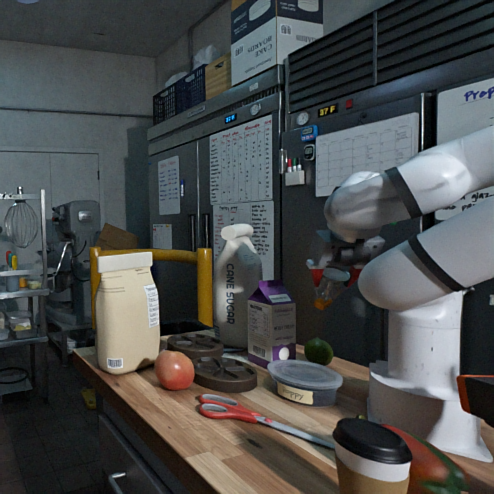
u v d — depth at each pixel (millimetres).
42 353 2450
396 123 1423
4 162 4199
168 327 1589
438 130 1320
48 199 4374
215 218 2490
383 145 1469
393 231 1474
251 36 2111
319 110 1776
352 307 1640
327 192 1695
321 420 606
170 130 2931
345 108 1665
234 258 925
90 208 3103
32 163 4298
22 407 2436
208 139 2521
